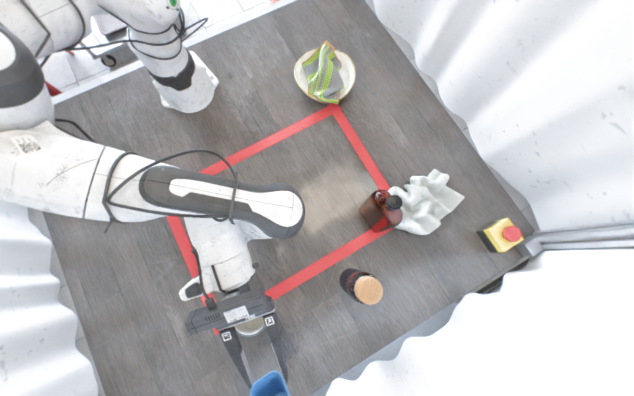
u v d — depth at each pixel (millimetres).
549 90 540
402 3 781
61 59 1831
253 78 824
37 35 365
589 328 385
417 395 484
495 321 533
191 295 442
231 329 475
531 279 613
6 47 276
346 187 750
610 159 520
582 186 596
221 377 637
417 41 824
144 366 639
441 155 777
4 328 513
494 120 692
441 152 779
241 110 798
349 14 886
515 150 674
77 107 791
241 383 635
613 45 427
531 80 569
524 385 386
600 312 436
